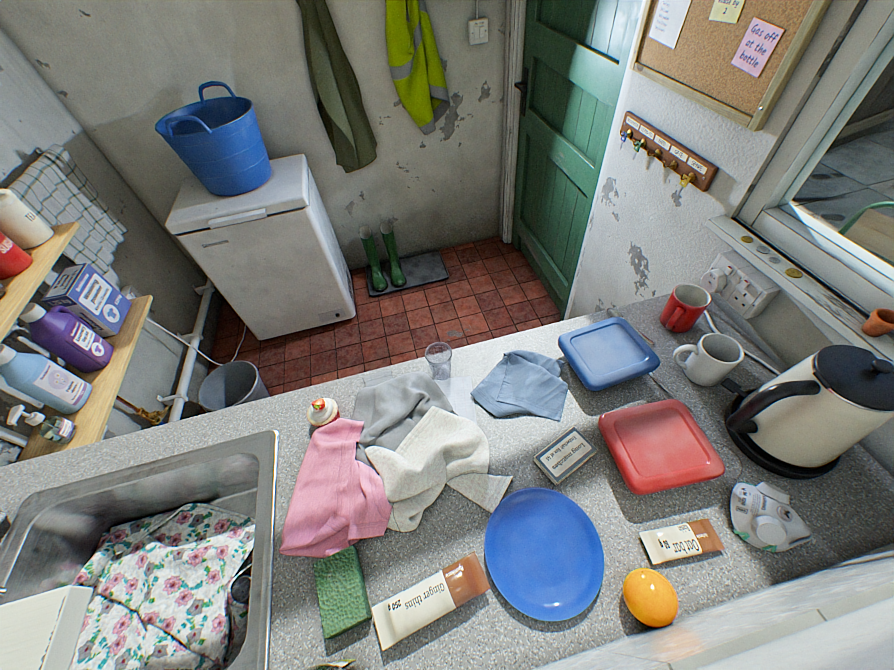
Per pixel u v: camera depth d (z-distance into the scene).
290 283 1.925
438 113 1.906
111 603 0.786
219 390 1.876
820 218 2.500
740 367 0.827
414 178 2.198
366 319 2.268
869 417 0.541
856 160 2.894
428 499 0.694
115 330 1.336
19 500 0.775
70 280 1.226
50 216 1.274
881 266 0.669
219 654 0.694
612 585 0.598
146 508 0.862
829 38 0.609
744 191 0.814
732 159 0.822
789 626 0.327
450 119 2.000
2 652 0.191
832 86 0.632
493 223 2.588
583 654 0.523
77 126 1.610
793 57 0.649
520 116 1.963
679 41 0.864
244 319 2.028
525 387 0.826
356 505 0.690
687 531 0.618
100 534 0.858
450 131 2.047
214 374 1.840
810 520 0.631
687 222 0.988
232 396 1.947
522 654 0.555
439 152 2.119
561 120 1.623
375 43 1.675
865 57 0.589
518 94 1.887
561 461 0.711
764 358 0.836
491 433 0.779
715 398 0.786
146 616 0.742
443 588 0.567
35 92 1.440
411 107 1.803
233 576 0.726
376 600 0.613
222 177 1.558
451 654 0.562
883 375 0.550
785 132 0.716
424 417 0.795
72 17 1.390
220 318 2.385
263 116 1.776
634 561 0.616
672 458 0.658
